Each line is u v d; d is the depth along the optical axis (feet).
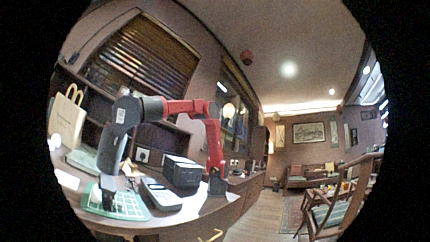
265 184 8.523
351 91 2.376
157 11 1.636
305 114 8.457
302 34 2.457
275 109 10.643
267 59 5.113
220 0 2.196
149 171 1.408
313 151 6.594
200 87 3.460
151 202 0.574
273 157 9.316
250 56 4.040
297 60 4.200
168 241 0.279
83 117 0.441
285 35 3.095
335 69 2.697
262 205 4.344
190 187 1.306
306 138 7.612
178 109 0.786
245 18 2.992
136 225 0.193
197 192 1.211
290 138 8.870
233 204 1.076
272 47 4.174
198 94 3.370
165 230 0.317
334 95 4.649
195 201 0.914
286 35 3.064
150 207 0.489
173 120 2.797
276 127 10.304
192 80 3.175
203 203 0.903
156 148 2.069
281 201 4.413
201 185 1.570
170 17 2.162
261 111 10.558
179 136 2.640
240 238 1.556
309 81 5.191
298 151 7.777
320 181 3.611
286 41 3.410
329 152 5.112
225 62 4.771
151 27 1.800
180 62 2.998
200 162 3.215
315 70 4.034
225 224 0.938
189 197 0.984
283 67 5.215
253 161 4.998
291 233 0.993
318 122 7.041
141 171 1.226
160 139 2.185
